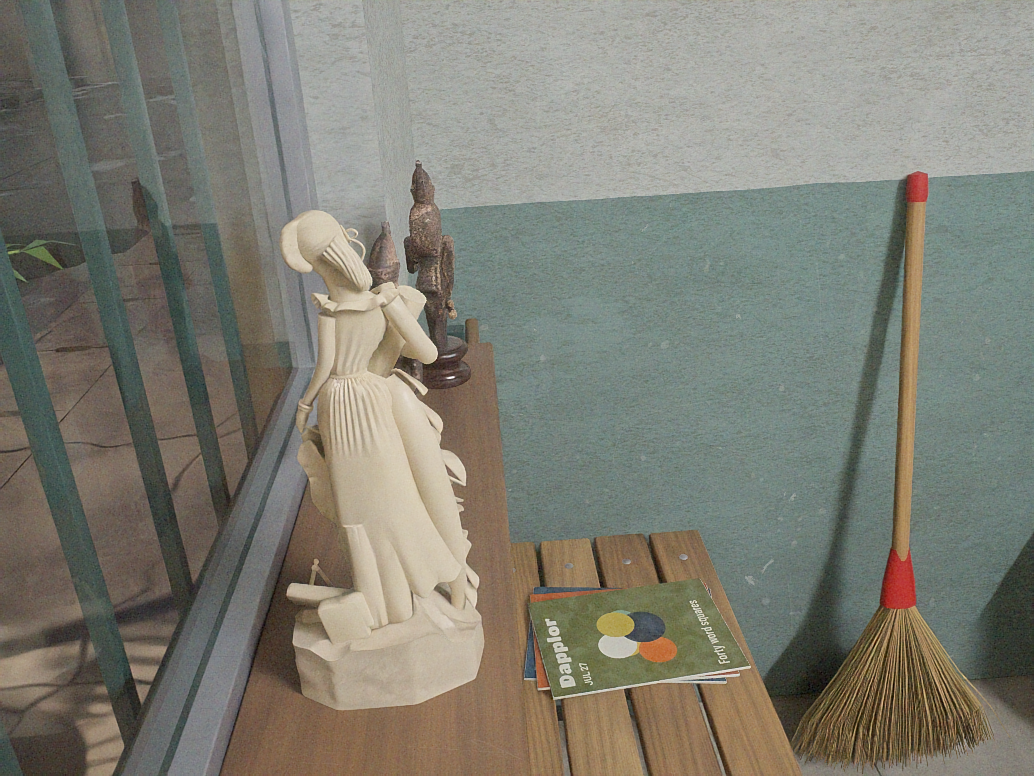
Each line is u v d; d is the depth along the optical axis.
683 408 1.501
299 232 0.394
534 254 1.376
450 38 1.241
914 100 1.315
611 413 1.497
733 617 1.327
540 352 1.443
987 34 1.283
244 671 0.493
